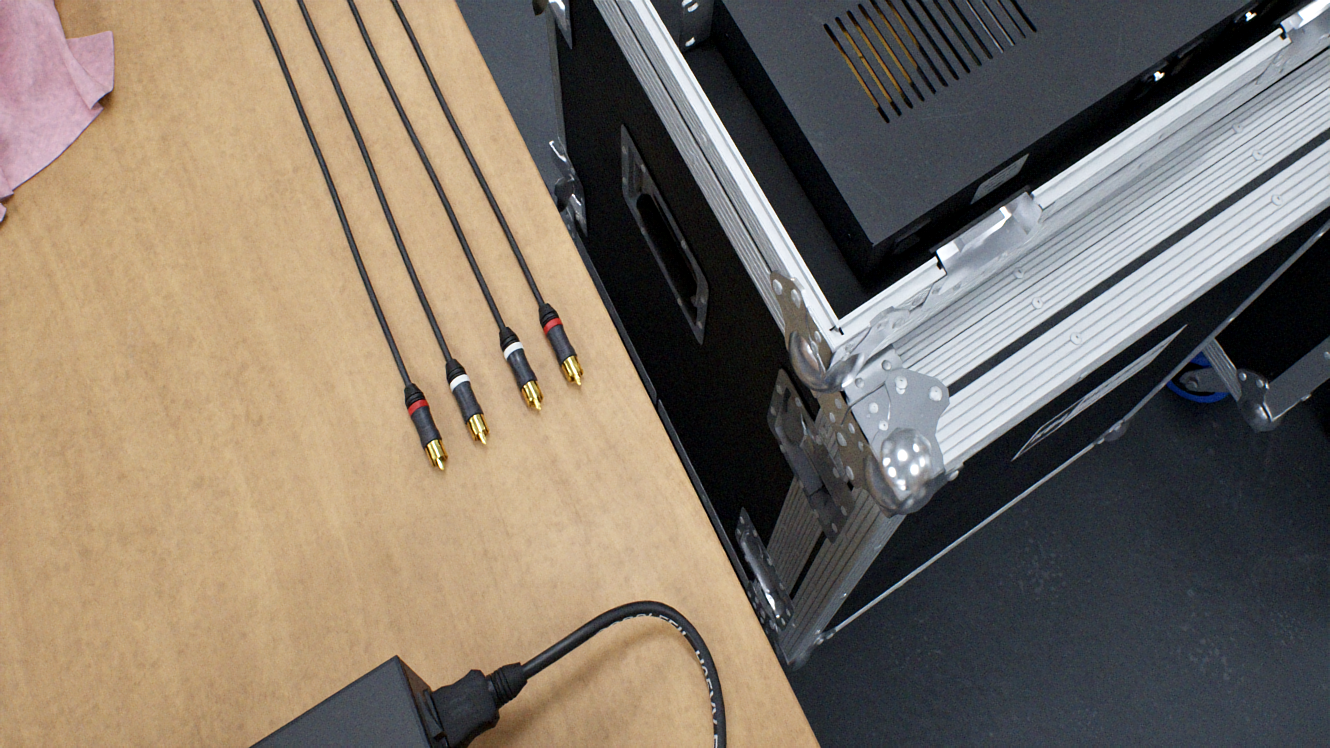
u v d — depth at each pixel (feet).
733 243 2.279
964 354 2.247
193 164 2.117
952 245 2.114
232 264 2.040
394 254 2.052
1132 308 2.289
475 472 1.902
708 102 2.186
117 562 1.838
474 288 2.029
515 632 1.805
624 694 1.772
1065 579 4.385
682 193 2.743
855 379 2.218
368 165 2.106
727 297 2.729
